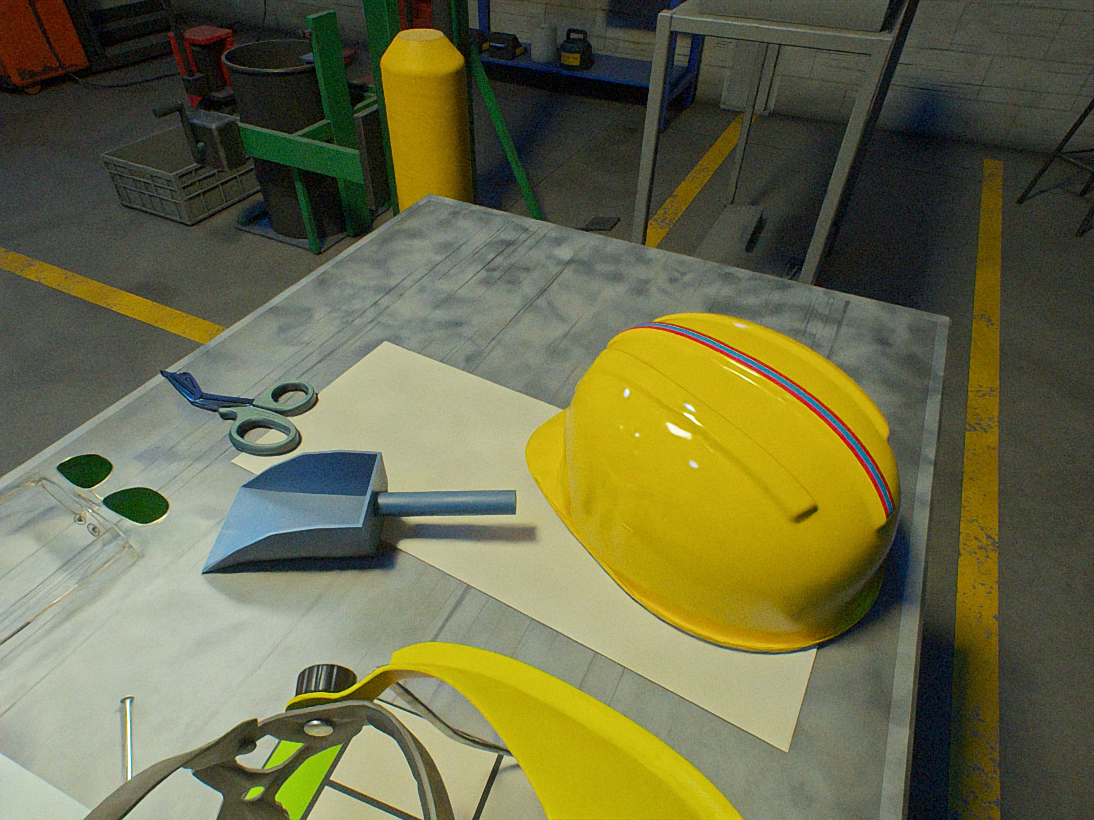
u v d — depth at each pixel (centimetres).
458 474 57.8
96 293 243.2
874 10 128.3
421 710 33.4
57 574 50.4
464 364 69.5
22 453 184.7
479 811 38.5
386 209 294.7
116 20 514.6
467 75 238.0
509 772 40.0
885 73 227.4
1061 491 178.6
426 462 58.8
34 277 250.4
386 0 191.9
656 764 23.5
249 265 259.6
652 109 152.5
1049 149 345.3
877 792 40.0
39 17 382.9
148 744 41.5
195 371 68.1
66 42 398.0
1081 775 127.2
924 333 74.3
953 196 310.6
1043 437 193.6
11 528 53.5
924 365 70.1
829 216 149.0
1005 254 271.2
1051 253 271.9
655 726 42.5
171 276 252.8
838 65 363.6
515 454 59.7
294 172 243.9
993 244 277.1
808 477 41.5
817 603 43.6
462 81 121.1
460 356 70.5
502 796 39.1
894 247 275.2
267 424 61.5
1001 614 151.5
